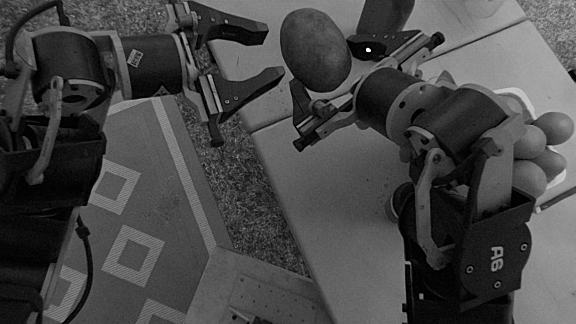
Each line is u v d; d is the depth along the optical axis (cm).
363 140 68.1
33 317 29.3
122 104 147.7
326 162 66.9
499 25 75.2
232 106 33.8
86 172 33.4
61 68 27.9
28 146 30.1
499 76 71.9
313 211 64.4
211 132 33.4
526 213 24.3
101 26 157.7
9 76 27.6
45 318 125.9
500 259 25.3
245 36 38.6
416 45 34.4
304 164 66.7
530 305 60.6
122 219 135.4
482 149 21.8
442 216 25.4
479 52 73.3
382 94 29.4
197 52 154.8
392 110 28.2
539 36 74.5
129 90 31.3
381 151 67.5
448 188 25.8
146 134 144.4
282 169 66.4
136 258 131.8
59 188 34.7
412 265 32.7
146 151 142.6
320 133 33.5
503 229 24.2
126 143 143.3
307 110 35.2
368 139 68.1
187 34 35.1
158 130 144.9
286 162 66.8
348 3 76.1
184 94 33.6
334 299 60.6
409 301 31.1
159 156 142.1
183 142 143.8
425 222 24.4
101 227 134.5
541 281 61.7
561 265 62.4
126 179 139.5
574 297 61.0
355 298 60.7
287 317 82.4
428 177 23.4
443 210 25.1
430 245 25.2
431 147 24.5
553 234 63.8
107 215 135.7
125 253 132.2
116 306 127.4
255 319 78.0
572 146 68.2
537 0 163.8
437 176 23.8
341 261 62.2
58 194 33.8
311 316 82.5
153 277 130.2
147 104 147.8
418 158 26.3
